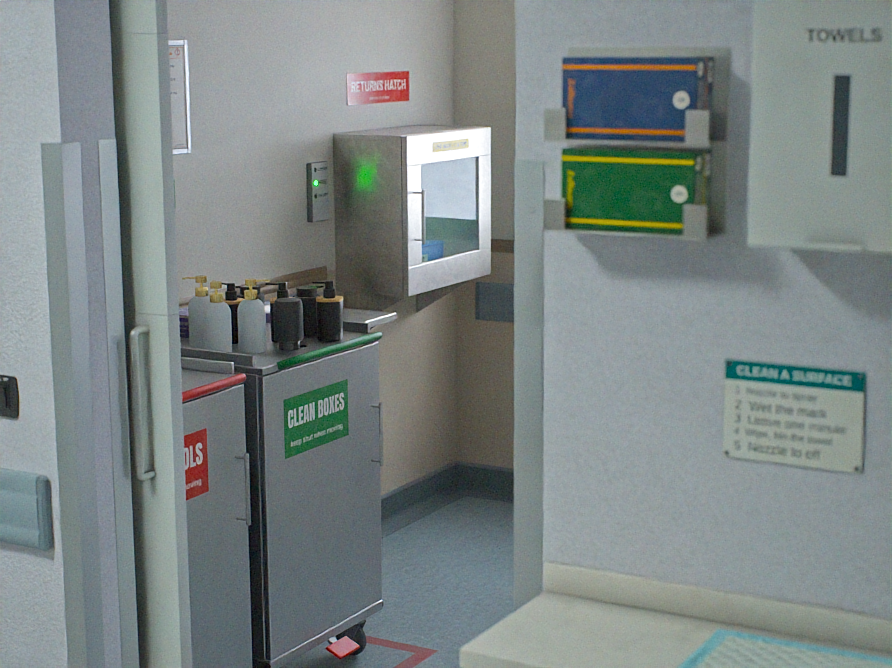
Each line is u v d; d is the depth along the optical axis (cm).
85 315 307.8
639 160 234.2
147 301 319.1
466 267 577.9
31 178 303.3
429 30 598.5
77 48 300.0
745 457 241.2
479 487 641.7
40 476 312.6
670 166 232.0
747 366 238.7
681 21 235.5
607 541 255.5
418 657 469.6
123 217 318.7
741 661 230.8
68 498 312.0
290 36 521.4
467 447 641.8
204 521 391.5
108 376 315.4
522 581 264.3
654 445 248.8
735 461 242.6
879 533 233.4
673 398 245.9
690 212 230.6
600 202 238.4
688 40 235.4
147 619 333.1
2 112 304.2
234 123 499.3
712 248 238.8
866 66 211.0
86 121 303.8
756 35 217.6
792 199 218.8
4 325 313.1
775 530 241.2
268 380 412.1
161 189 312.8
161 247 315.1
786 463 238.2
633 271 245.7
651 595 251.5
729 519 244.6
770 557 242.3
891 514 232.0
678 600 249.3
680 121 230.2
